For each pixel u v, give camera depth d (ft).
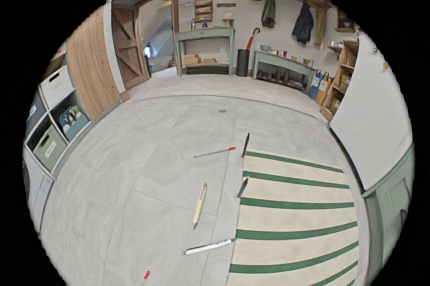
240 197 0.977
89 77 1.167
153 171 1.139
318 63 2.976
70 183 0.866
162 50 9.737
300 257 0.571
